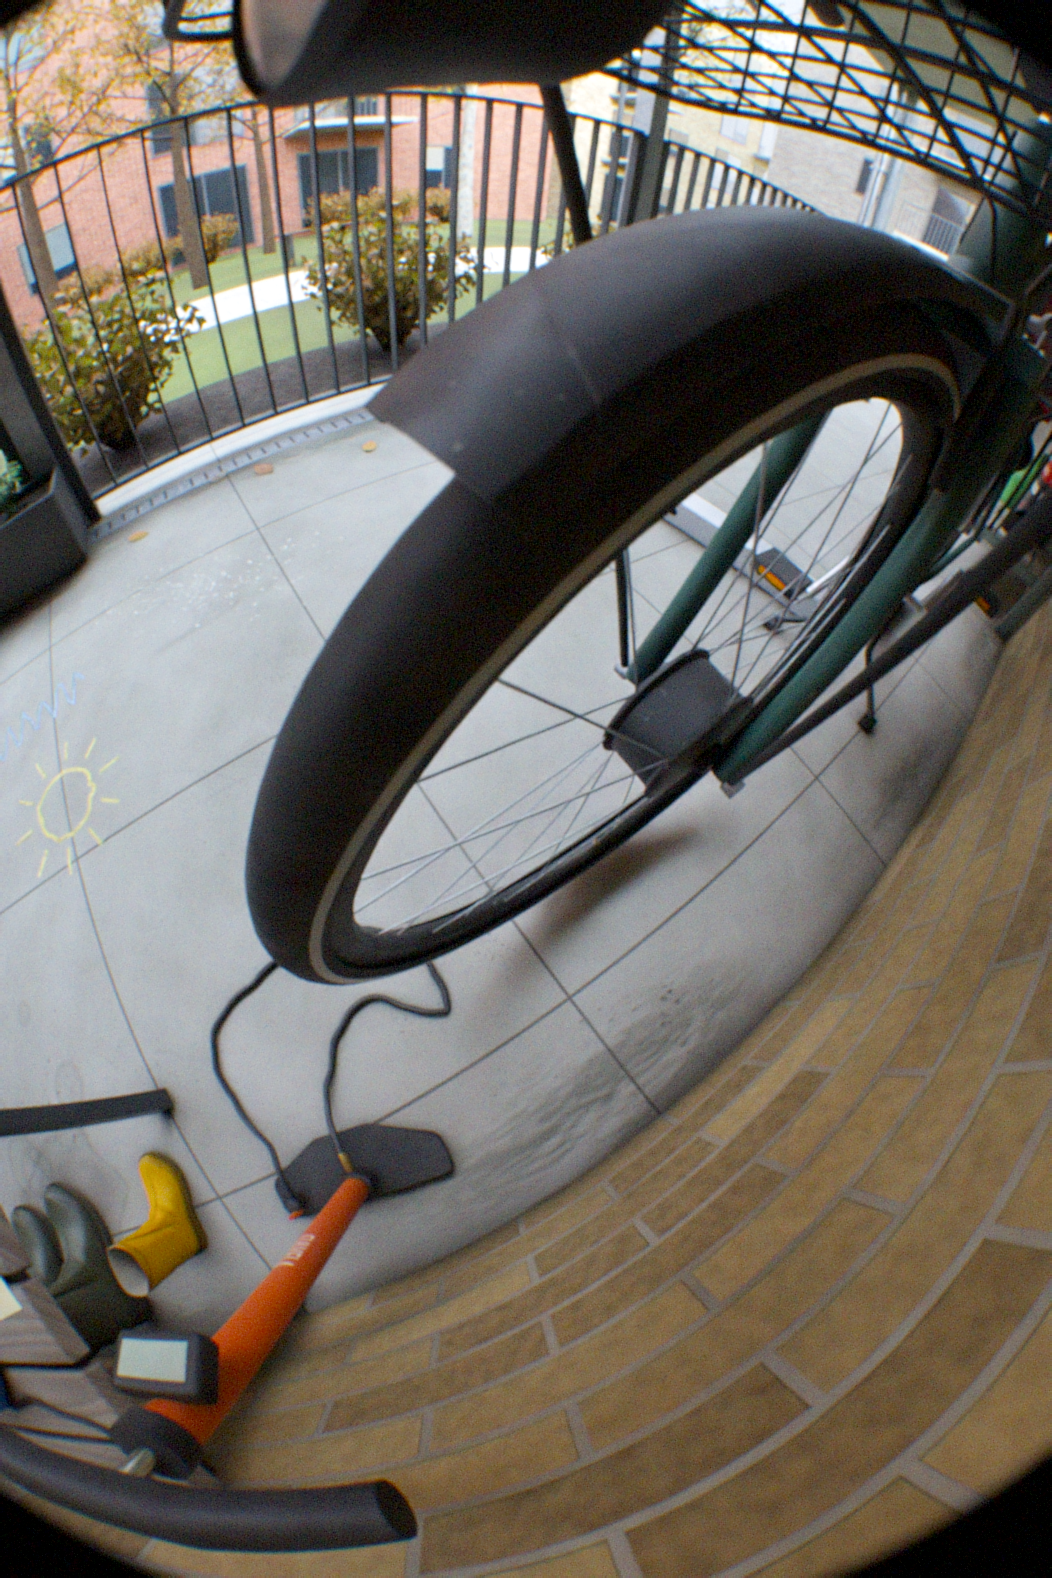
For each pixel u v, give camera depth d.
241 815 0.738
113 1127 0.483
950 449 0.160
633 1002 0.645
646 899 0.716
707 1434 0.076
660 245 0.067
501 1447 0.109
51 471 0.871
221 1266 0.405
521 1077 0.592
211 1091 0.541
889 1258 0.130
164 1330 0.311
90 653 0.877
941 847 0.592
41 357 0.854
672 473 0.100
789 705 0.321
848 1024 0.428
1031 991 0.215
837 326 0.086
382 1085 0.575
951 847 0.559
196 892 0.675
